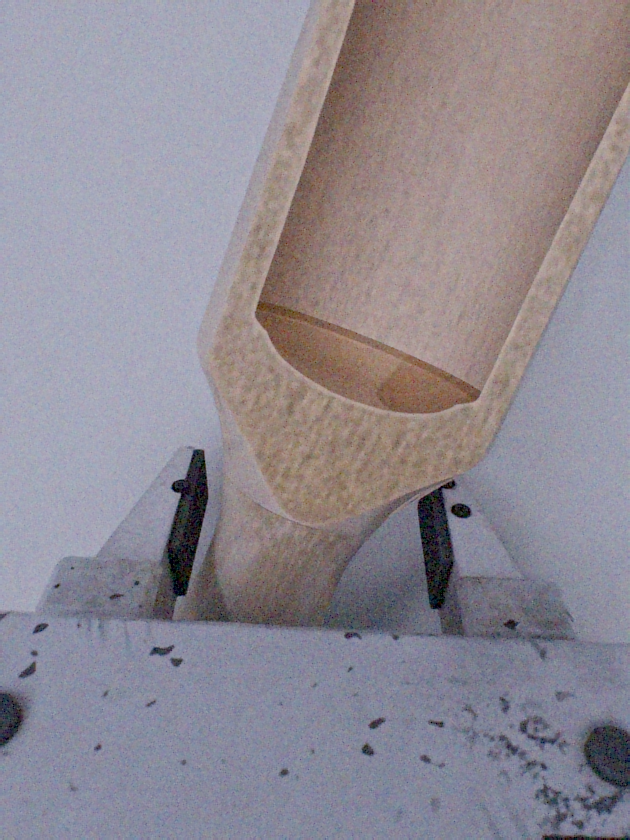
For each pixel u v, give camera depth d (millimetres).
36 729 70
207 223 139
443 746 70
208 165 138
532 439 147
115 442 145
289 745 70
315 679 76
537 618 95
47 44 134
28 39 134
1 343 141
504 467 148
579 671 78
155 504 115
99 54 134
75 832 63
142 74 135
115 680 75
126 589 97
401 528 149
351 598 151
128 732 70
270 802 65
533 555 151
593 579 152
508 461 148
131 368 143
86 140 137
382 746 70
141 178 138
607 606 153
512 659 79
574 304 143
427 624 152
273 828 64
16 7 133
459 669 78
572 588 152
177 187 138
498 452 147
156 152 137
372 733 71
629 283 143
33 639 79
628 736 70
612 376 146
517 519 149
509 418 146
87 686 75
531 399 146
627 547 151
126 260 140
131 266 140
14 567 148
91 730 71
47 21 133
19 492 146
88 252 139
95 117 136
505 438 147
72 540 147
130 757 68
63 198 138
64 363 142
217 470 146
